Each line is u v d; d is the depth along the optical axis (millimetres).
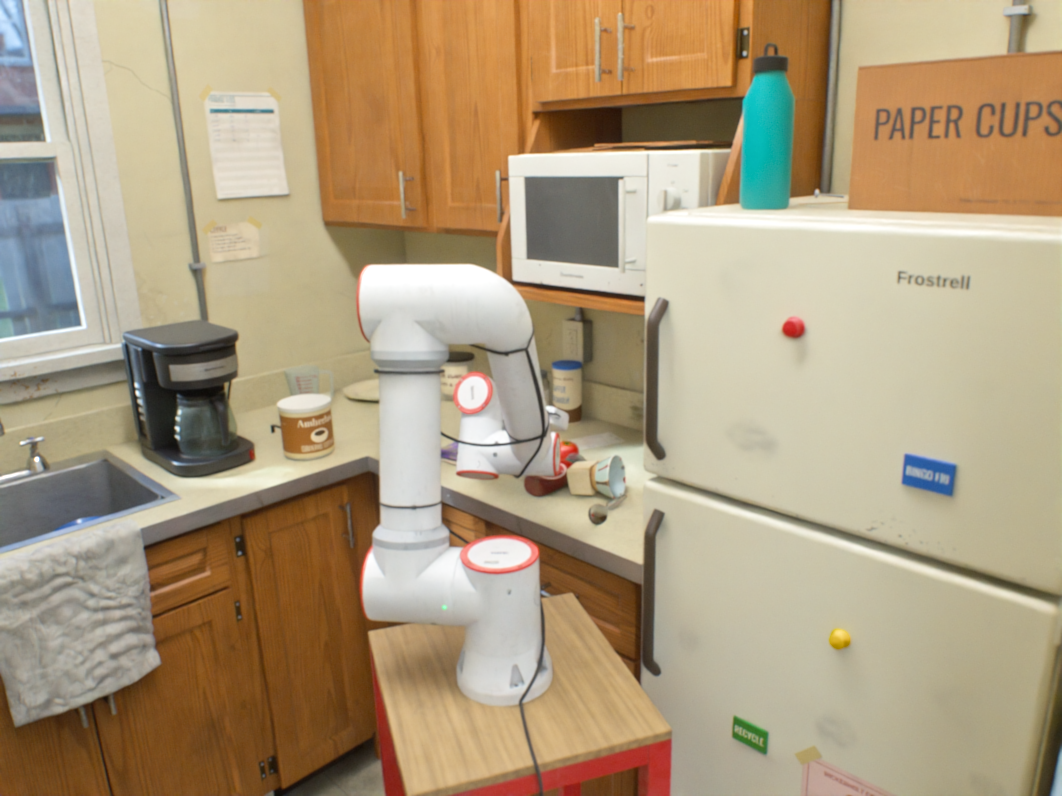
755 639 1252
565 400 2180
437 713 1196
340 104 2266
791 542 1170
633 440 2077
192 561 1768
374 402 2462
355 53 2169
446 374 2437
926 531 1027
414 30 2001
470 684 1222
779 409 1137
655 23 1523
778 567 1195
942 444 990
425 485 1211
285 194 2387
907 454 1018
